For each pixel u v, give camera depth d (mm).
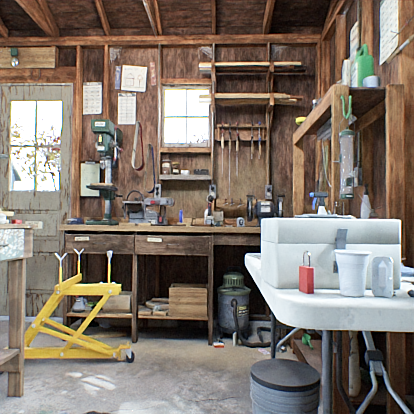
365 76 2256
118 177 4118
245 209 4040
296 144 3187
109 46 4101
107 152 3620
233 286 3542
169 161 3976
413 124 2171
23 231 2228
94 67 4160
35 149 4090
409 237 2158
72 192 4049
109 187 3486
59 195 4058
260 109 4056
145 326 3836
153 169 3993
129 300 3426
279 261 908
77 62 4081
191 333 3704
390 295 814
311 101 4030
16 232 2152
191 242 3353
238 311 3512
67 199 4053
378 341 2671
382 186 2621
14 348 2322
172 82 4022
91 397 2329
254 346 3286
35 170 4084
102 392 2399
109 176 3782
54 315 4031
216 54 4094
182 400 2305
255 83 4065
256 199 3784
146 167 4011
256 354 3133
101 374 2681
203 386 2507
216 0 3810
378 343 2670
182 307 3376
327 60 3905
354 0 3201
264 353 3146
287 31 4061
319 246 915
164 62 4121
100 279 4102
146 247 3372
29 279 4061
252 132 3946
